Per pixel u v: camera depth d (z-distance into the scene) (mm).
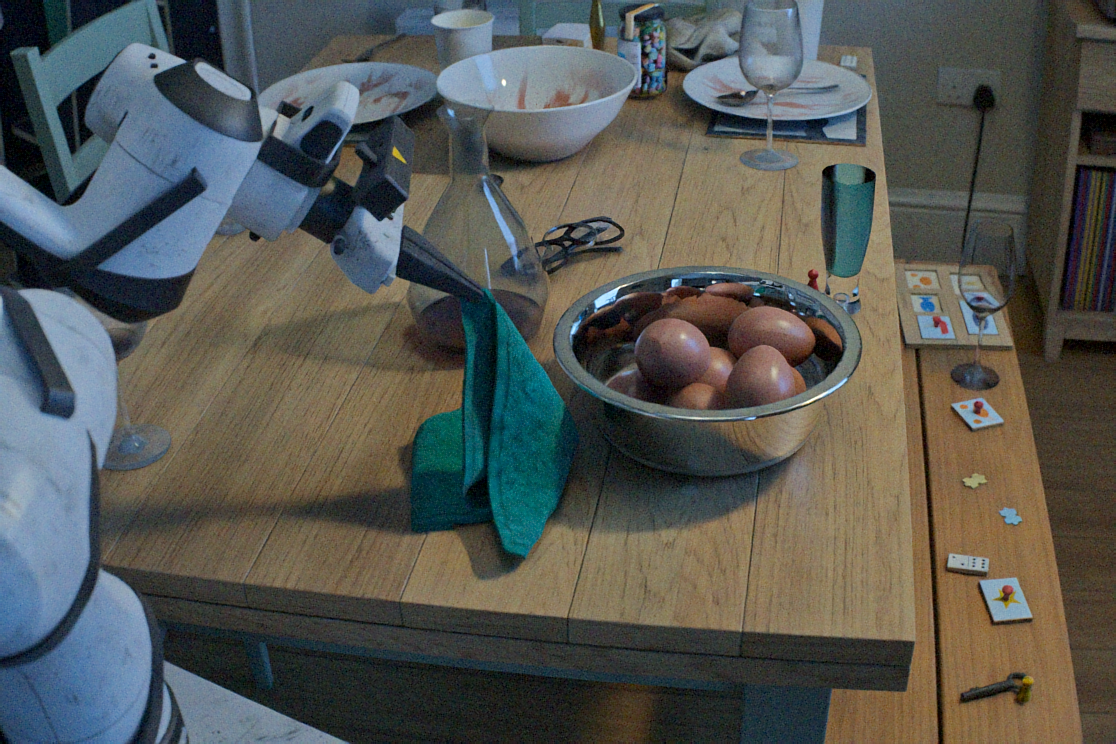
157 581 1063
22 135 2854
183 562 1067
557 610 1007
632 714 1939
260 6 3090
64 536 623
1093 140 2502
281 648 2084
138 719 743
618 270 1479
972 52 2846
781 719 1090
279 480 1163
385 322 1399
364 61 2149
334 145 979
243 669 2042
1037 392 2634
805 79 1966
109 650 705
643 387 1165
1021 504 1582
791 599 1005
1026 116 2893
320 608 1041
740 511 1102
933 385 1824
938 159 2987
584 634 1005
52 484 623
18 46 2819
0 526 580
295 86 2004
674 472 1143
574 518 1104
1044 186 2767
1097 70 2388
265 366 1332
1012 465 1653
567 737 1904
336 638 1055
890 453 1162
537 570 1049
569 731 1915
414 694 1991
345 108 973
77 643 674
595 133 1717
